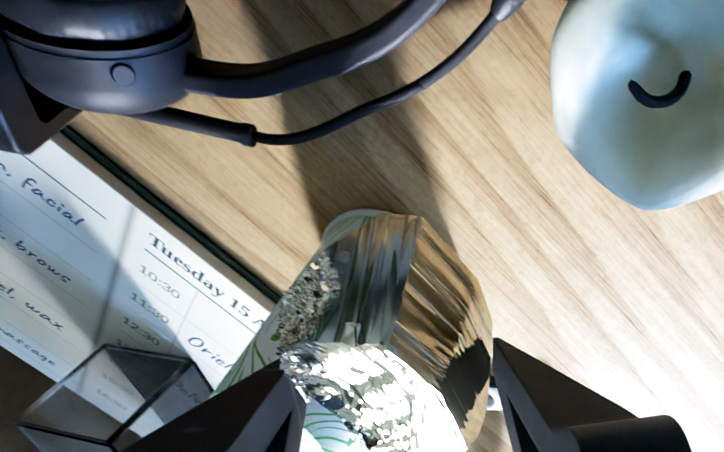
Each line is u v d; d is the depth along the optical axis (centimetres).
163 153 30.2
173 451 11.3
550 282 28.5
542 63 21.8
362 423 15.1
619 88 11.4
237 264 34.1
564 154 23.9
